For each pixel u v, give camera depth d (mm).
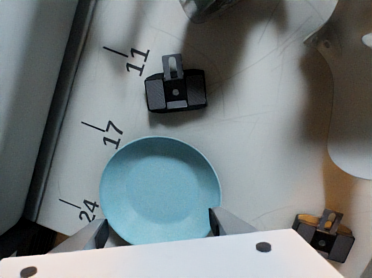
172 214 313
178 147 288
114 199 308
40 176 325
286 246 117
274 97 282
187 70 283
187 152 289
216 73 283
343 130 270
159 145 292
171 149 294
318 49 267
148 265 112
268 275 99
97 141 310
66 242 171
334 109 275
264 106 284
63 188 325
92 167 316
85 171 318
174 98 279
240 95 285
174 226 313
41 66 248
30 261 123
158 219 315
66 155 317
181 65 274
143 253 122
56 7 237
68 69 298
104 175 295
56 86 303
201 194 303
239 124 290
